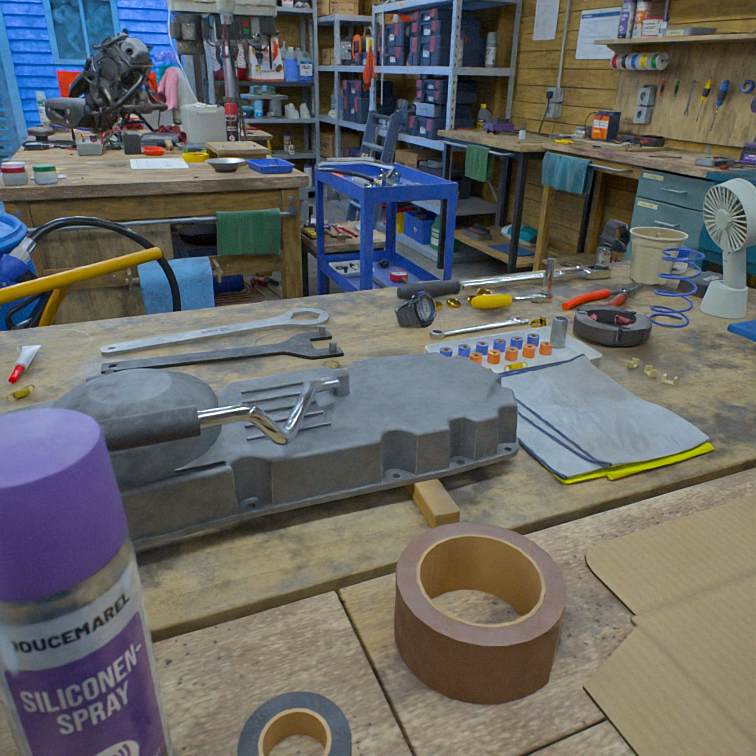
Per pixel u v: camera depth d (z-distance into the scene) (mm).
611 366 785
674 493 548
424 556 402
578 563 467
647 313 963
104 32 6939
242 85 5741
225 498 466
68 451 229
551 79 3698
